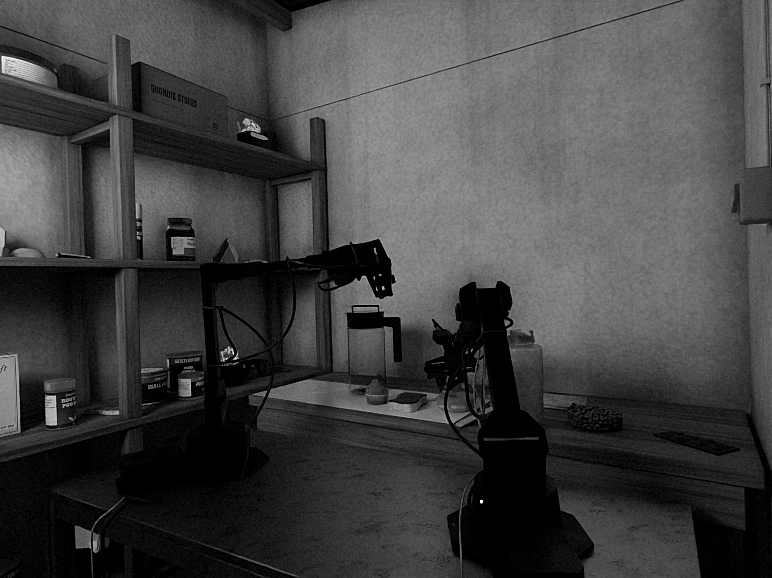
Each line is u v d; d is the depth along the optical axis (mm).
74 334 1352
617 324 1330
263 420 1468
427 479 967
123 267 1202
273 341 1986
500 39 1492
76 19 1413
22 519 1275
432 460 1068
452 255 1596
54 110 1162
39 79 1091
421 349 1667
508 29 1477
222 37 1849
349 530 776
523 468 732
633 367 1311
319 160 1839
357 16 1784
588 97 1358
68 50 1397
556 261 1415
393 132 1710
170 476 981
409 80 1674
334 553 711
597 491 890
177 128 1334
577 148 1376
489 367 821
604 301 1347
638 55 1288
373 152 1758
